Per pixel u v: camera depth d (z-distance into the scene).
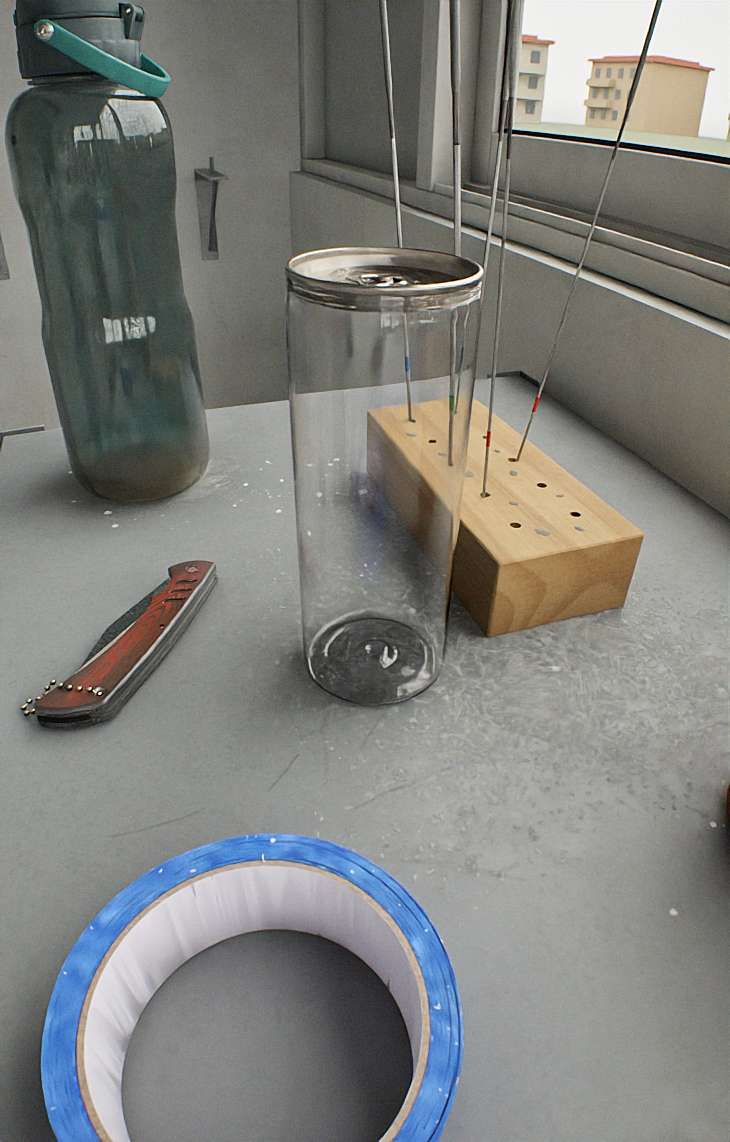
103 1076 0.149
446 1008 0.150
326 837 0.226
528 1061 0.171
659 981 0.188
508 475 0.348
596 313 0.510
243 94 1.125
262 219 1.259
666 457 0.471
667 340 0.447
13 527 0.376
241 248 1.276
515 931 0.201
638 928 0.201
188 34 1.042
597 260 0.527
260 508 0.399
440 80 0.701
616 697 0.280
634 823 0.232
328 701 0.276
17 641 0.300
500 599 0.296
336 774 0.247
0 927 0.195
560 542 0.298
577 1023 0.179
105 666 0.272
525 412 0.527
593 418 0.540
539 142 0.636
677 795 0.242
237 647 0.300
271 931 0.199
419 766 0.250
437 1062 0.141
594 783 0.246
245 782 0.243
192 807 0.234
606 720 0.270
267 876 0.182
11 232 1.121
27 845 0.219
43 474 0.428
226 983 0.186
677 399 0.450
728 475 0.421
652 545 0.376
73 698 0.257
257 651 0.299
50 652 0.295
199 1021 0.177
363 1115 0.160
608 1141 0.155
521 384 0.577
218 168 1.182
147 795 0.237
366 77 0.952
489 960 0.194
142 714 0.267
